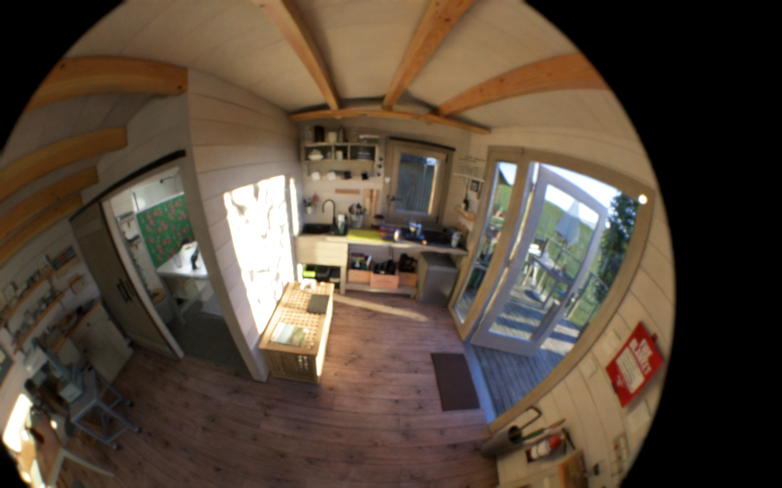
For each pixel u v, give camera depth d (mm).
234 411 1554
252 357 1568
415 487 991
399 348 2116
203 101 599
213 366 1935
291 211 2217
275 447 1321
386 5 202
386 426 1445
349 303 2765
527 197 1030
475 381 1659
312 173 2310
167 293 2064
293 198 2228
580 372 483
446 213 2366
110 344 1554
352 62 726
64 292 1037
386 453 1256
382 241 2230
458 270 2248
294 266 2562
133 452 989
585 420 319
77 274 1212
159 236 1873
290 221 2226
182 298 2929
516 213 1172
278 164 1657
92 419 1047
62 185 435
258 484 1060
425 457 1175
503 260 1421
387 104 1372
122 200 1715
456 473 999
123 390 1490
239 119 926
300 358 1587
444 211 2342
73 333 1033
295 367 1686
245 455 1242
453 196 2204
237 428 1426
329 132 1883
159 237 1876
